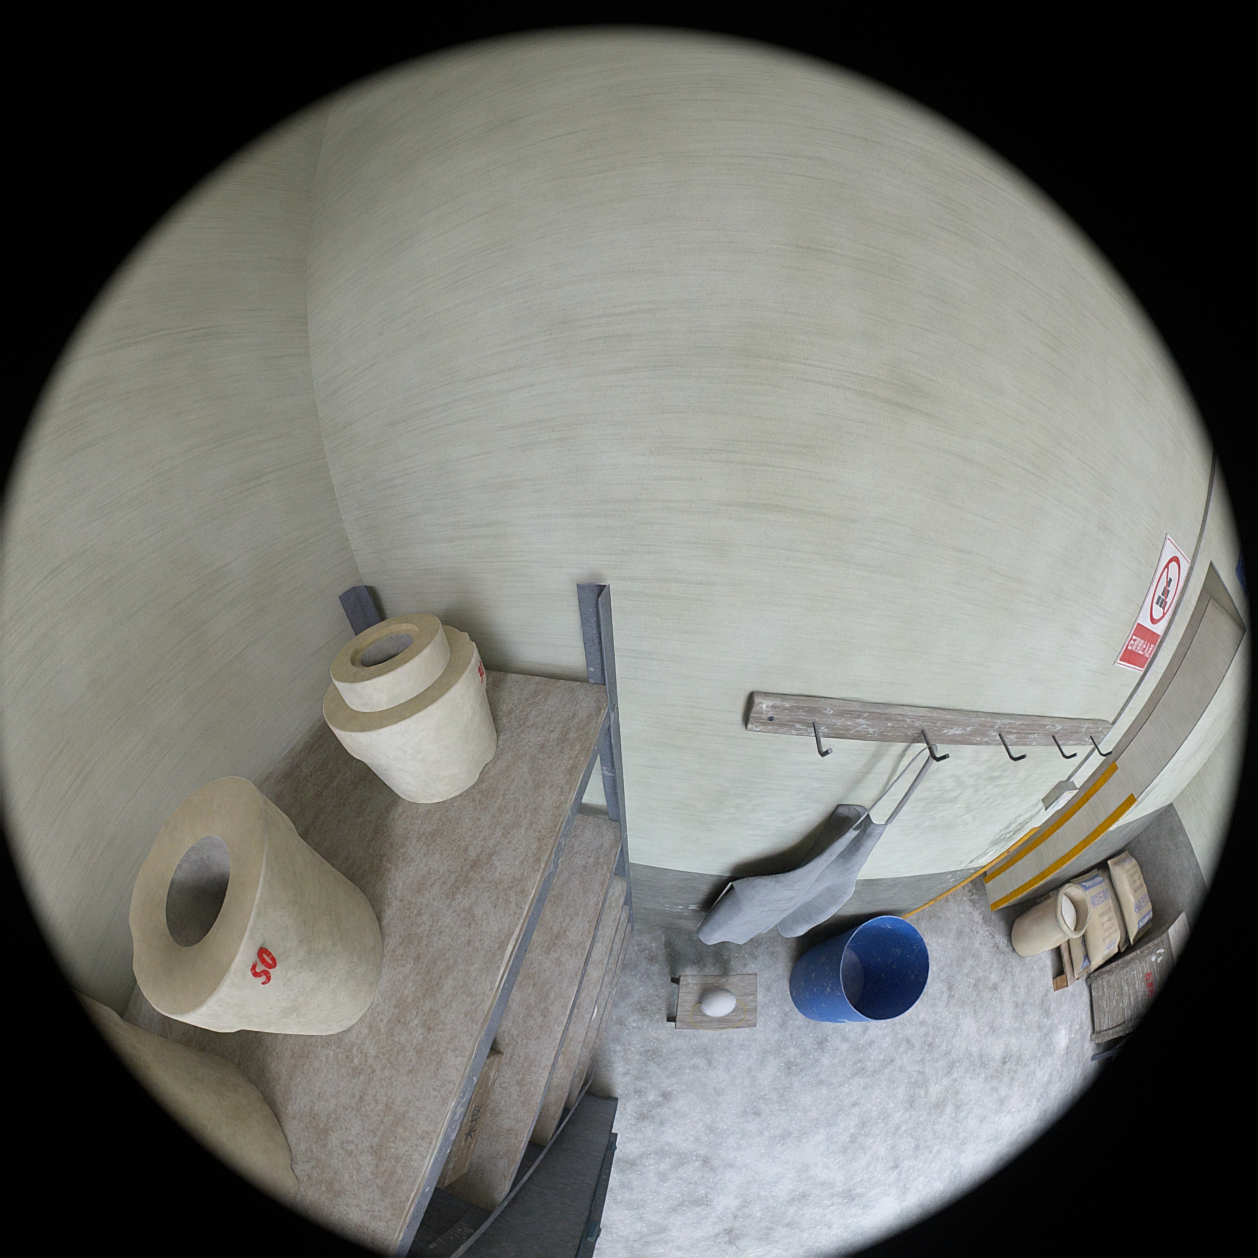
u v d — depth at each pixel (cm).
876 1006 71.5
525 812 29.8
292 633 36.8
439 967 17.5
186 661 20.3
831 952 88.8
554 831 28.1
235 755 27.2
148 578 13.8
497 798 31.0
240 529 25.5
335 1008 10.4
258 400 21.0
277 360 20.6
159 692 16.4
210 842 11.2
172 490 14.2
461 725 27.7
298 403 27.3
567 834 30.9
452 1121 7.8
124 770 10.4
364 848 25.3
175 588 17.8
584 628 40.1
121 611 10.7
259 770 30.9
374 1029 11.9
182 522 16.9
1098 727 22.5
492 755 34.8
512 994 38.5
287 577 34.6
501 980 17.8
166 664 17.4
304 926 11.1
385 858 24.8
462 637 32.9
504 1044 30.9
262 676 32.1
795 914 85.5
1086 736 24.8
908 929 80.2
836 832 56.8
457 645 31.5
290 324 19.0
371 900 21.1
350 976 12.8
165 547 15.4
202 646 22.5
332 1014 10.1
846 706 39.0
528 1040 31.9
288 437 28.2
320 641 42.1
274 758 33.7
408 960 17.5
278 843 12.3
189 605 20.1
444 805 30.2
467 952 18.9
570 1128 40.1
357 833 26.5
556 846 28.2
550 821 29.0
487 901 22.6
